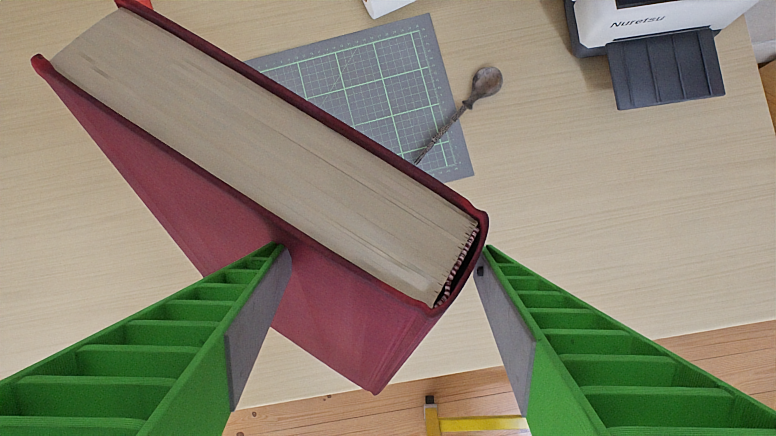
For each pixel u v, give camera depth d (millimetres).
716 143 604
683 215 596
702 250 591
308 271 158
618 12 516
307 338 282
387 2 586
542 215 602
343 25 634
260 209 137
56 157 629
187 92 154
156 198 205
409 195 148
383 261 139
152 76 155
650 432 69
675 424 80
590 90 615
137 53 158
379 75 624
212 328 96
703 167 601
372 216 144
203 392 84
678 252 592
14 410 77
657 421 80
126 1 162
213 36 639
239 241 179
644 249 594
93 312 608
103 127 160
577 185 604
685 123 607
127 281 610
